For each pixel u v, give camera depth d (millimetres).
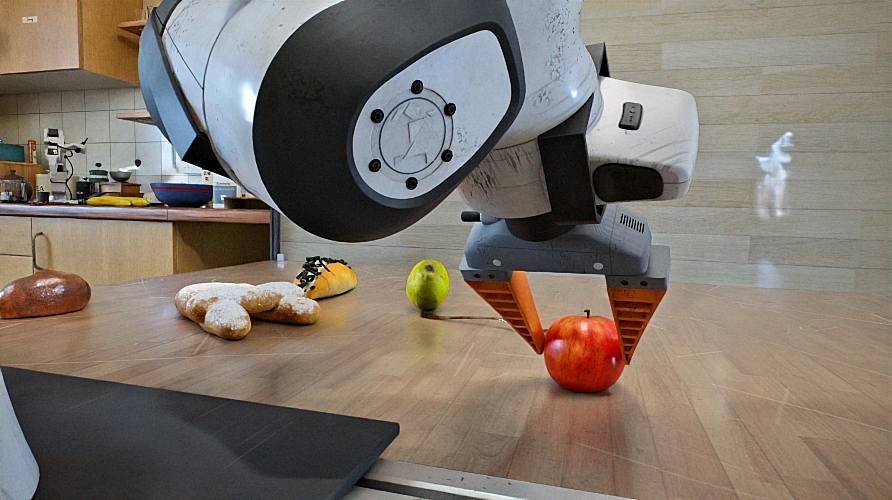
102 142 2520
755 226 1103
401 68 167
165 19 242
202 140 207
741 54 1087
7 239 1917
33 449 210
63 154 2096
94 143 2535
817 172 1065
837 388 457
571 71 241
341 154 170
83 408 254
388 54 165
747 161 1098
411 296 742
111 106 2488
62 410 250
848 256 1061
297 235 1402
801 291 1058
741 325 713
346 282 869
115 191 2301
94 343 544
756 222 1102
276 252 1401
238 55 178
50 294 661
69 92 2559
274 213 1394
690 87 1118
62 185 2118
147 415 247
